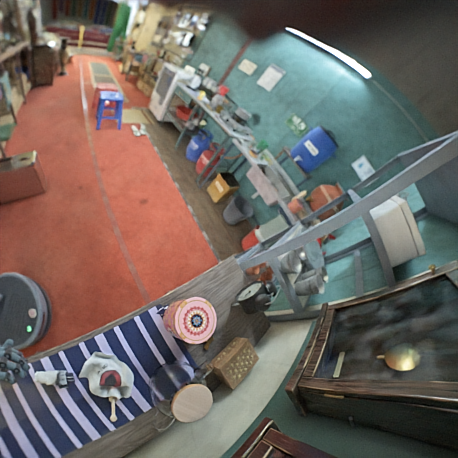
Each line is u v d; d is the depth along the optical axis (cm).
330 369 19.2
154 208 144.7
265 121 143.9
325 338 21.3
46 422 11.2
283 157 144.7
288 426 13.4
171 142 207.9
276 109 129.0
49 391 15.6
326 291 51.0
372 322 19.7
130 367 27.8
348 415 8.1
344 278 48.7
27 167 68.3
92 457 10.8
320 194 100.7
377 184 80.6
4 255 63.2
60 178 108.9
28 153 69.6
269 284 42.9
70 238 96.5
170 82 176.5
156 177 163.4
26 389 12.9
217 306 46.4
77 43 292.0
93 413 17.6
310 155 100.4
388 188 19.2
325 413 11.1
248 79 134.3
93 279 93.9
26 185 77.9
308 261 58.2
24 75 91.9
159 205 148.9
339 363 18.9
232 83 150.9
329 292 48.9
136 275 110.4
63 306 75.8
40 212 89.9
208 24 122.7
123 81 254.5
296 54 83.1
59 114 134.4
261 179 126.8
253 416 20.1
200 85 169.0
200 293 45.9
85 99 169.6
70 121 138.9
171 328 31.9
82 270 92.5
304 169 111.1
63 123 132.5
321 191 100.6
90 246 102.3
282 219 114.4
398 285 15.4
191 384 22.7
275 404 20.0
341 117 85.4
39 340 52.7
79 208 108.9
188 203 167.8
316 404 12.6
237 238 180.1
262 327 50.3
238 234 184.1
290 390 15.5
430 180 17.9
